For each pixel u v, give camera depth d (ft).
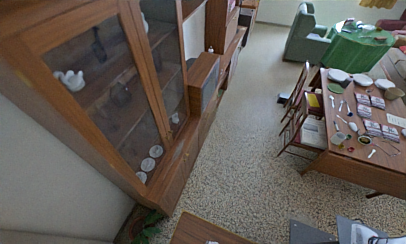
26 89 1.569
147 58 2.879
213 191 6.878
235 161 7.704
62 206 3.385
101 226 4.798
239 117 9.348
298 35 11.096
